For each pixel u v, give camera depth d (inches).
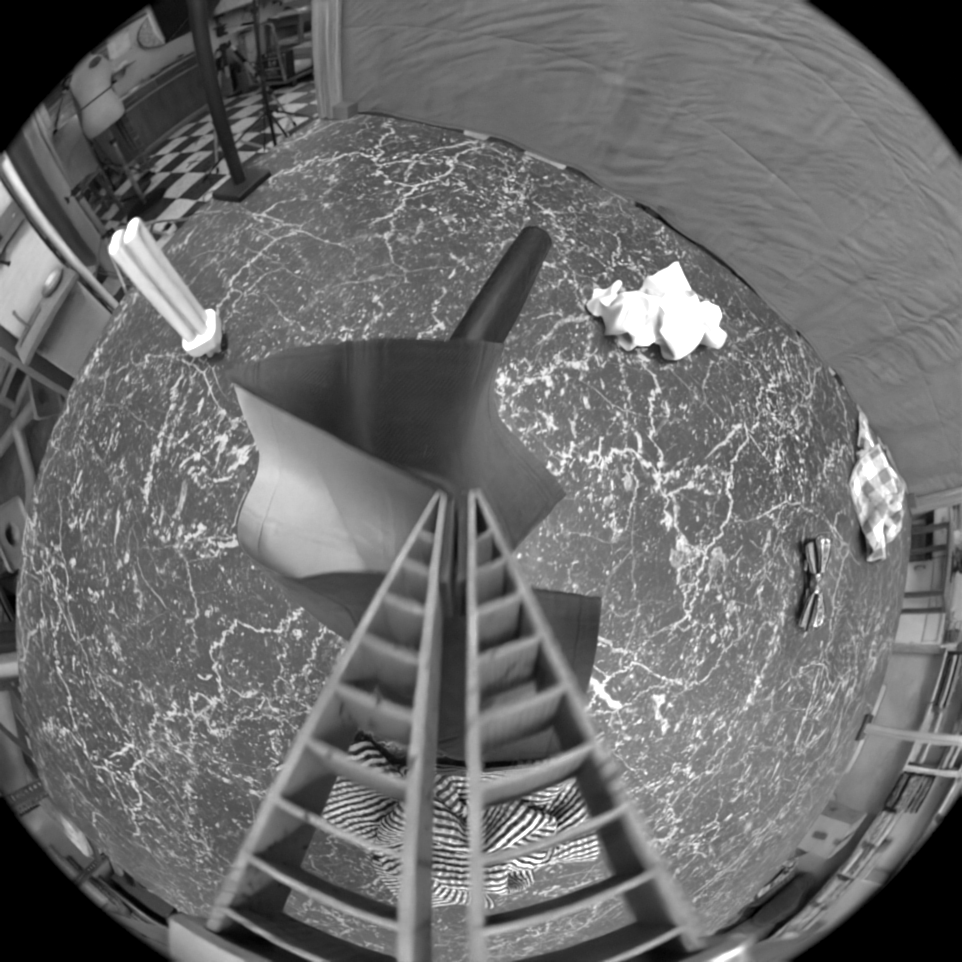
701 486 12.20
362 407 7.12
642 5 3.68
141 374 9.52
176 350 9.94
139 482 8.95
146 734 7.03
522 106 12.01
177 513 9.11
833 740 11.56
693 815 9.63
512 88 11.02
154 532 8.81
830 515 13.67
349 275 11.49
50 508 7.62
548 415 11.64
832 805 28.96
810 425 14.39
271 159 12.22
